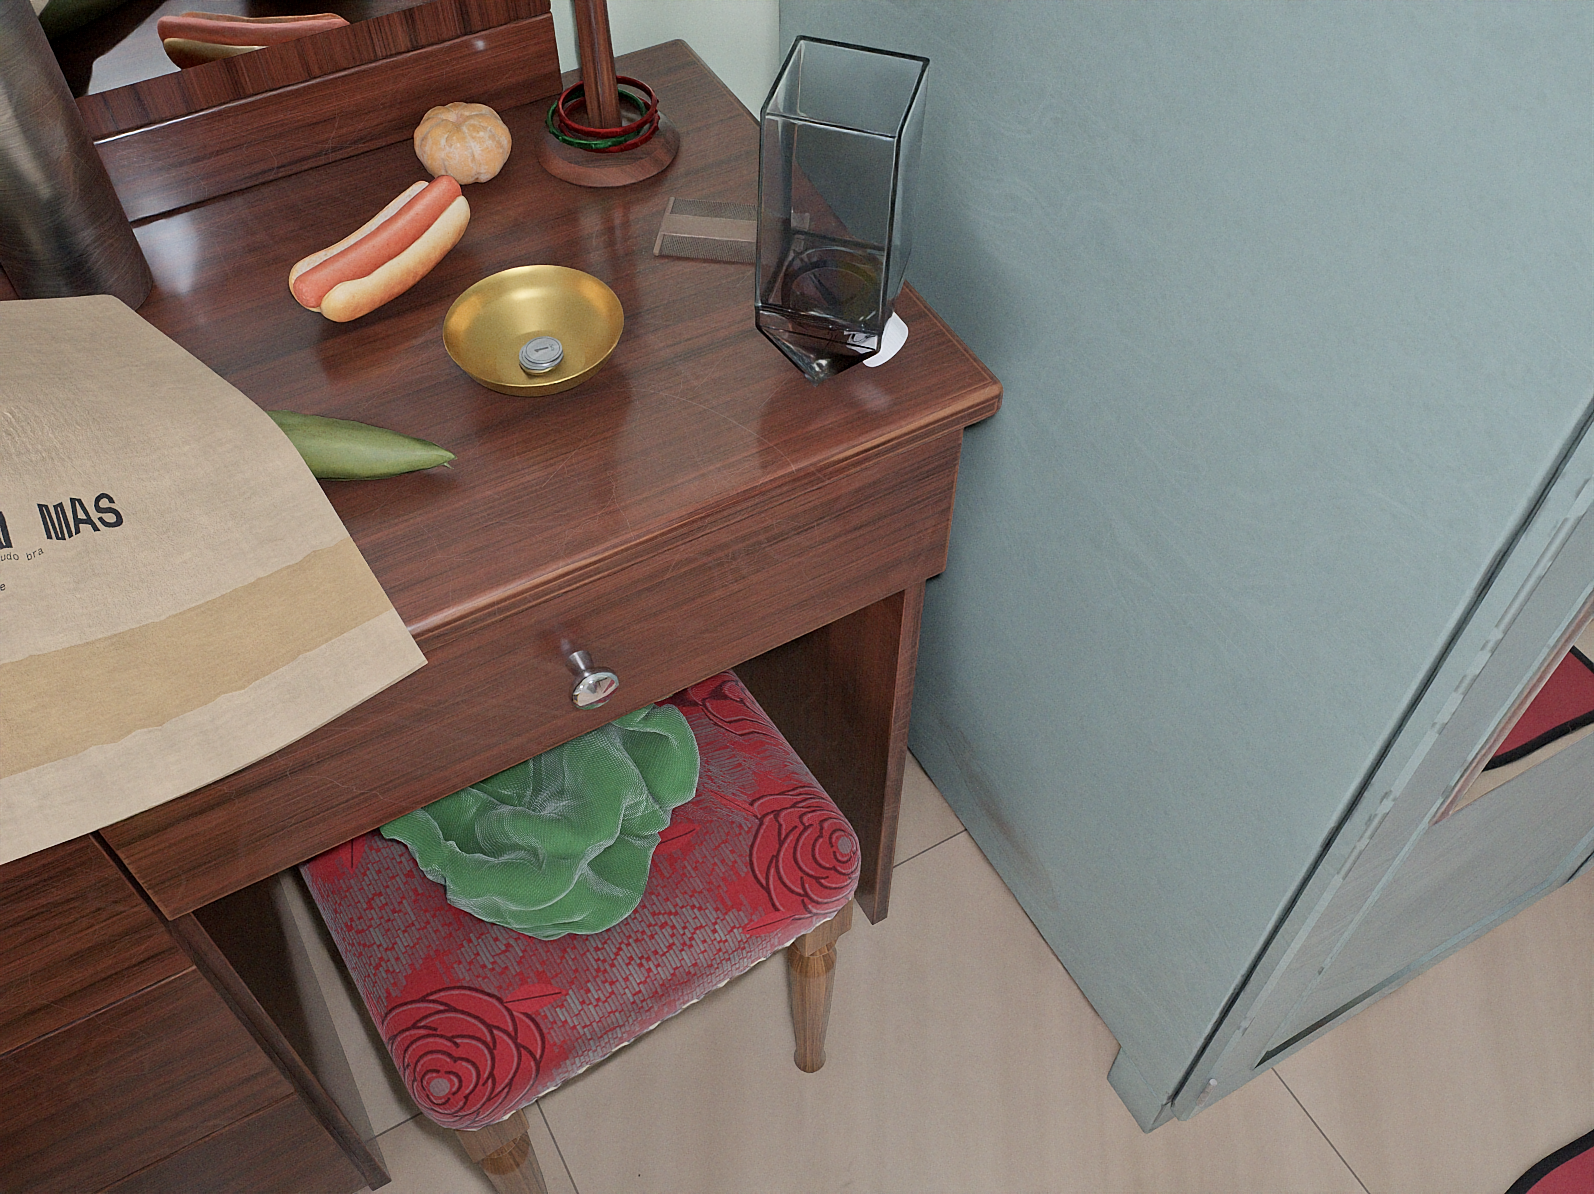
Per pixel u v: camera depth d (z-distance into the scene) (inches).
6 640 24.78
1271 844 35.61
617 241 35.12
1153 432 33.15
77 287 32.02
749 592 33.81
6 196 29.97
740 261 34.58
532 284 32.89
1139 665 37.93
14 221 30.47
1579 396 22.47
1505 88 21.51
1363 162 24.48
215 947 34.51
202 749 26.21
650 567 31.23
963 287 38.36
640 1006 36.74
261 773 29.56
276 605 27.64
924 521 35.46
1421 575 27.16
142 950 31.77
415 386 31.99
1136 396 33.19
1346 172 24.90
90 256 31.72
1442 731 28.84
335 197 36.14
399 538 29.27
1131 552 36.06
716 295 33.91
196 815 29.46
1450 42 22.04
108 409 27.46
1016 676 45.03
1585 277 21.56
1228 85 26.62
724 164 37.04
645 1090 51.51
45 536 25.32
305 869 39.01
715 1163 49.96
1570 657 28.78
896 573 36.51
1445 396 24.90
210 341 32.86
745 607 34.17
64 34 31.52
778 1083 51.67
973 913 55.76
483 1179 49.61
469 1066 35.33
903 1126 50.76
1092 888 46.23
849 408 31.61
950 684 50.15
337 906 38.05
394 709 30.26
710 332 33.11
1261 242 27.47
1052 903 49.72
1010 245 35.46
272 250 34.85
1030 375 37.06
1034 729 45.39
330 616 27.72
